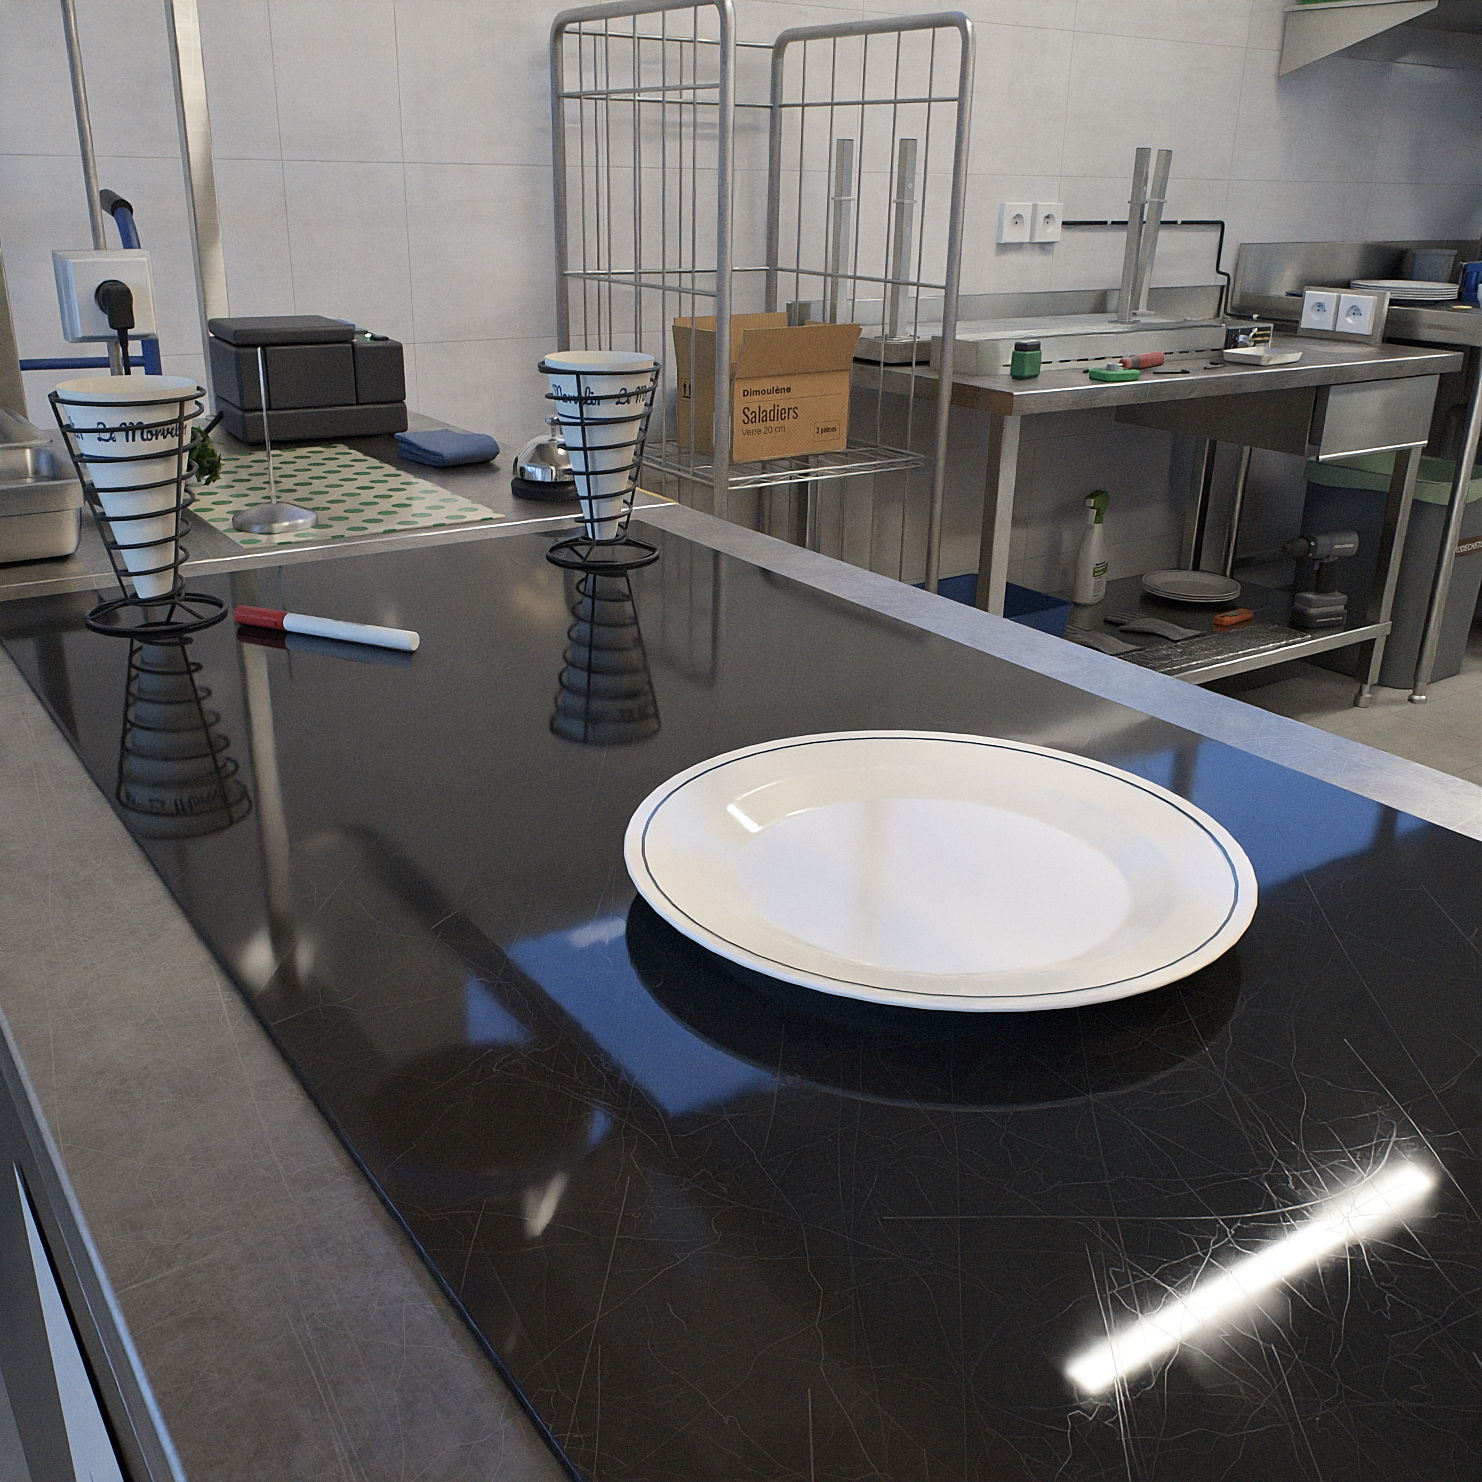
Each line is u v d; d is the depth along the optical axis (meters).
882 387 2.794
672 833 0.648
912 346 2.821
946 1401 0.374
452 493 1.410
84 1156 0.467
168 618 0.998
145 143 2.258
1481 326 3.262
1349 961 0.589
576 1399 0.372
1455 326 3.310
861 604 1.081
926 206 3.145
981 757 0.739
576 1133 0.475
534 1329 0.395
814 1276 0.416
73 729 0.801
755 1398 0.374
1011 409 2.525
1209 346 3.047
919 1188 0.452
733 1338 0.393
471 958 0.578
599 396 1.100
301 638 0.962
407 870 0.649
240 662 0.914
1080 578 3.551
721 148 2.181
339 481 1.453
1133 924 0.598
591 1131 0.476
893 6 2.941
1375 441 3.185
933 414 3.341
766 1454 0.358
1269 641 3.322
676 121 2.751
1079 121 3.314
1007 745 0.747
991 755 0.740
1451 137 4.107
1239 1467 0.357
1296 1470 0.356
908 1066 0.514
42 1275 0.590
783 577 1.130
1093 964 0.552
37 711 0.840
